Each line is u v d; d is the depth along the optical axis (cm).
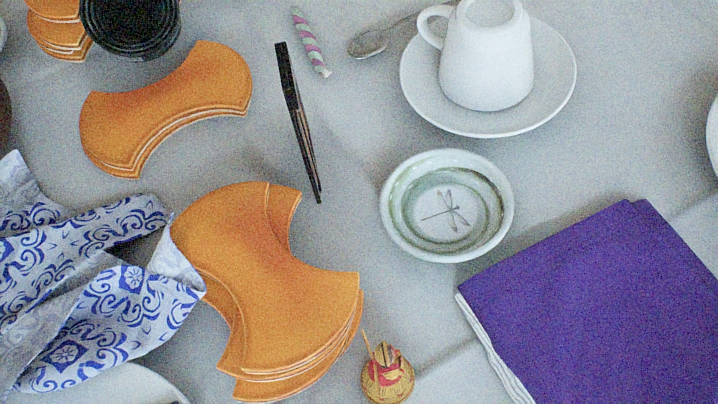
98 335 48.2
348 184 55.6
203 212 50.8
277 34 65.7
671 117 55.9
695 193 51.9
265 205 50.9
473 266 50.6
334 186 55.7
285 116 60.2
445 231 51.4
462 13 52.9
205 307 51.1
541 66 58.6
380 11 66.0
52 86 65.3
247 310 46.3
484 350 47.1
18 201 58.0
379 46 63.1
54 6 65.2
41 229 53.8
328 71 62.5
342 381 47.0
